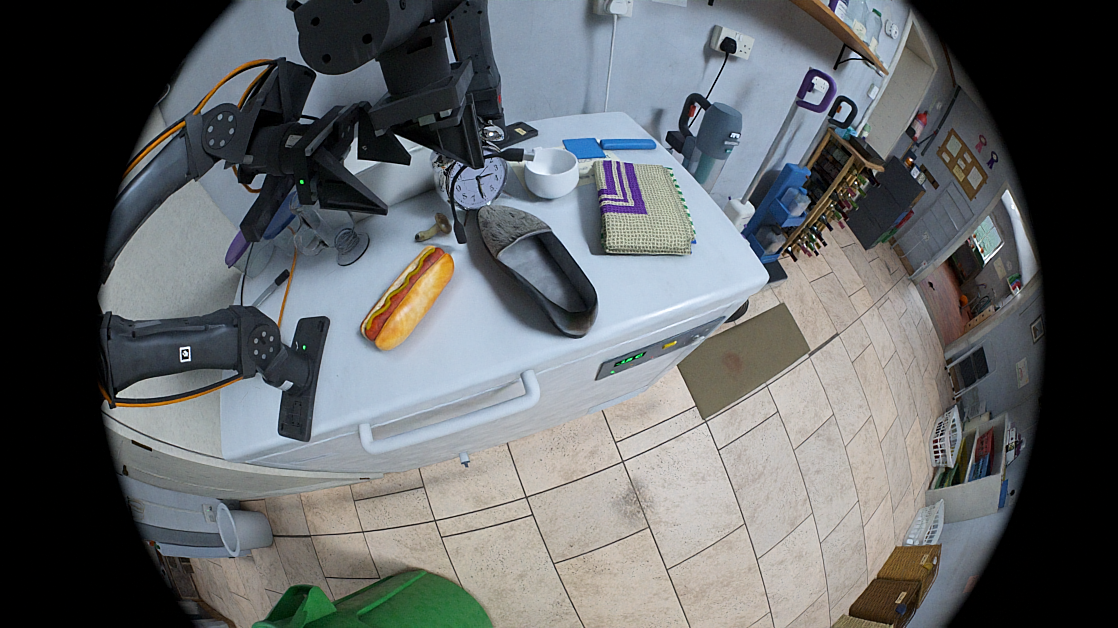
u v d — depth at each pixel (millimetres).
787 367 1240
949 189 754
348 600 457
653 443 1098
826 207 1096
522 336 344
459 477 1017
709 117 531
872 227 1544
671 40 468
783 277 1360
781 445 1084
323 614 293
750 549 895
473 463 1043
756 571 845
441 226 378
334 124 164
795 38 399
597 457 1073
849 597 646
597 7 349
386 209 234
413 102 145
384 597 519
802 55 462
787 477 1021
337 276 374
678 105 686
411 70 133
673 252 387
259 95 85
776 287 1435
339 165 174
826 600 687
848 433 1088
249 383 290
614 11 349
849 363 1258
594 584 862
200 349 118
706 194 467
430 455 761
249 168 135
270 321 217
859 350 1296
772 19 352
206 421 239
